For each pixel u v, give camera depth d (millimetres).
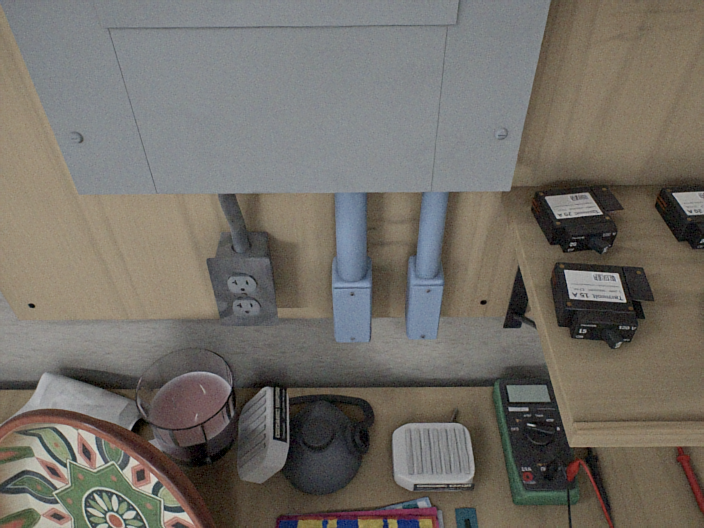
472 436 858
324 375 942
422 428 830
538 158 640
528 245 596
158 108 486
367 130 500
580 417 461
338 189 543
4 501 666
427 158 520
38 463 652
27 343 886
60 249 730
